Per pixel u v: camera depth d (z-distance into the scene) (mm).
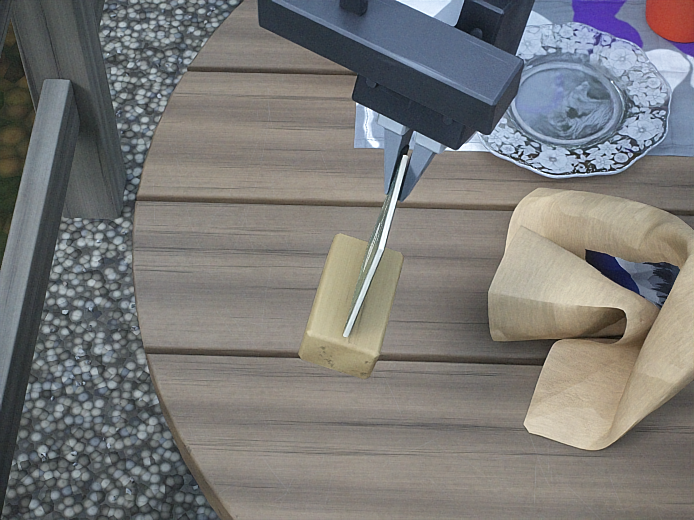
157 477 1936
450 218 1038
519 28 741
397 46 639
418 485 907
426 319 984
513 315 925
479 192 1052
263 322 983
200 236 1028
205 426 934
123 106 2347
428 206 1051
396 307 990
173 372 959
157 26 2459
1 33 1599
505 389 950
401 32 643
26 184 1842
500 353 968
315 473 913
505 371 959
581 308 902
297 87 1116
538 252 944
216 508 925
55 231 1889
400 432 931
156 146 1080
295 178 1061
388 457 920
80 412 1997
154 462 1949
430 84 638
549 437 926
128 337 2073
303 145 1080
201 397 947
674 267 940
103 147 2074
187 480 1933
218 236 1028
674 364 871
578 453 921
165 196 1054
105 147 2077
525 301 918
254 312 988
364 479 910
